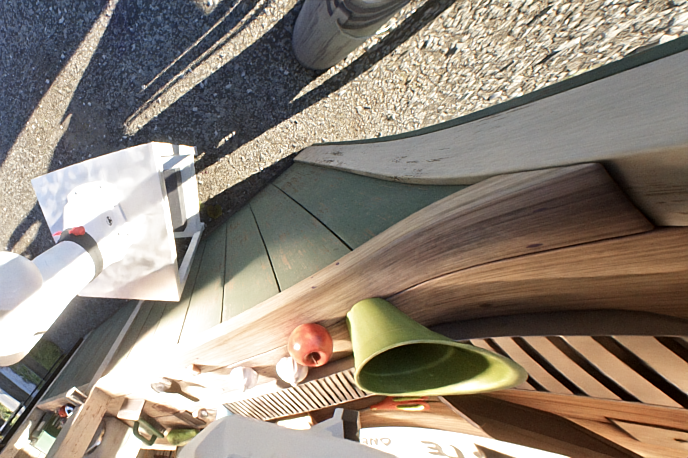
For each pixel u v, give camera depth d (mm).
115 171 452
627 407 232
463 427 315
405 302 238
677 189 148
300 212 498
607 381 214
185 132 946
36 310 264
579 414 249
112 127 1039
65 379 1380
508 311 206
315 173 575
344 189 394
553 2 501
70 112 1056
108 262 498
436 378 189
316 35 489
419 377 200
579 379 205
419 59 553
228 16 633
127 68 853
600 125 163
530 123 193
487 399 266
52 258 370
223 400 488
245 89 760
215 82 783
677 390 194
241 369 407
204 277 740
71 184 506
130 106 953
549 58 526
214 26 663
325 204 424
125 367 699
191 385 533
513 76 542
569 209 161
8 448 1173
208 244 1024
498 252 182
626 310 185
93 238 443
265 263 477
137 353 710
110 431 828
